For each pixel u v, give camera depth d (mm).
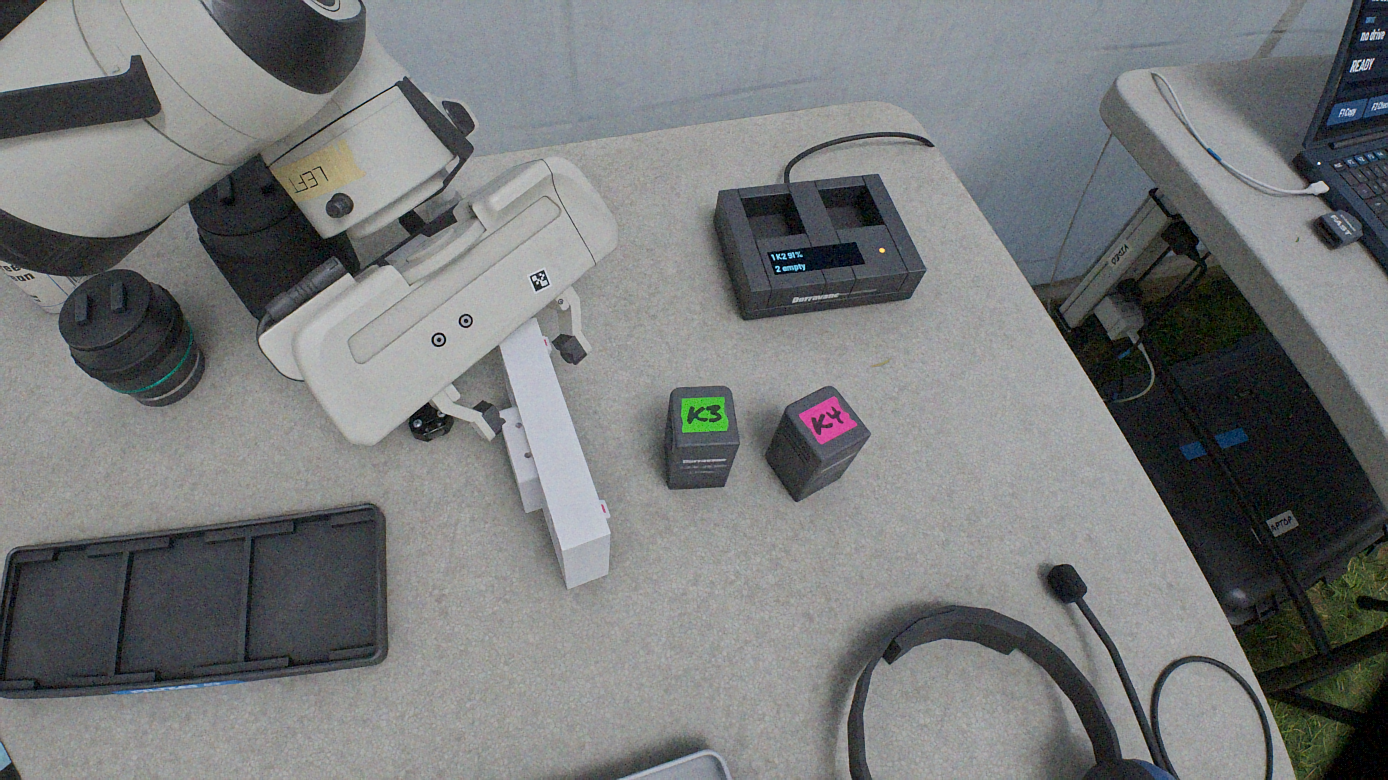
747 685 408
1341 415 548
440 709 395
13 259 259
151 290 454
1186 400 894
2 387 501
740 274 542
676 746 388
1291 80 774
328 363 361
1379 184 647
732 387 521
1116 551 454
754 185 639
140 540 430
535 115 747
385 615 417
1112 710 397
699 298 566
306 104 273
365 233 370
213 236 406
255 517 456
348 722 389
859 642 422
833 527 463
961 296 573
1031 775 378
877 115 698
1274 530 997
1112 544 457
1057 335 554
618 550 452
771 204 585
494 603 431
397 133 349
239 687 396
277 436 489
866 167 655
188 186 277
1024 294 576
